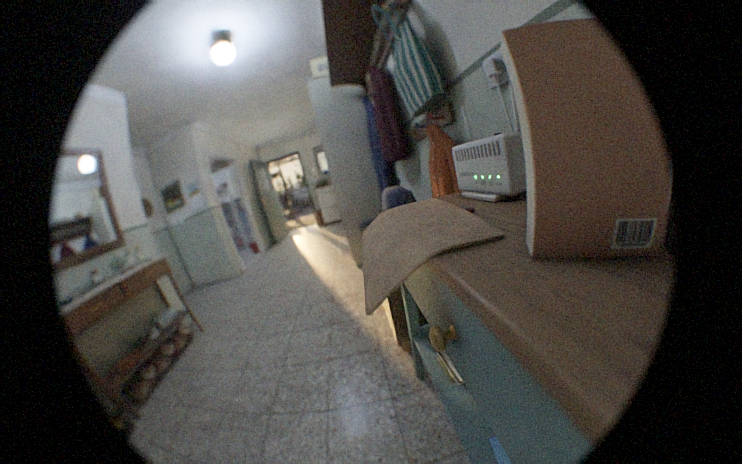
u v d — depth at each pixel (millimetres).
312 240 3555
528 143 112
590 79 55
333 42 841
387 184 1465
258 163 3784
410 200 834
